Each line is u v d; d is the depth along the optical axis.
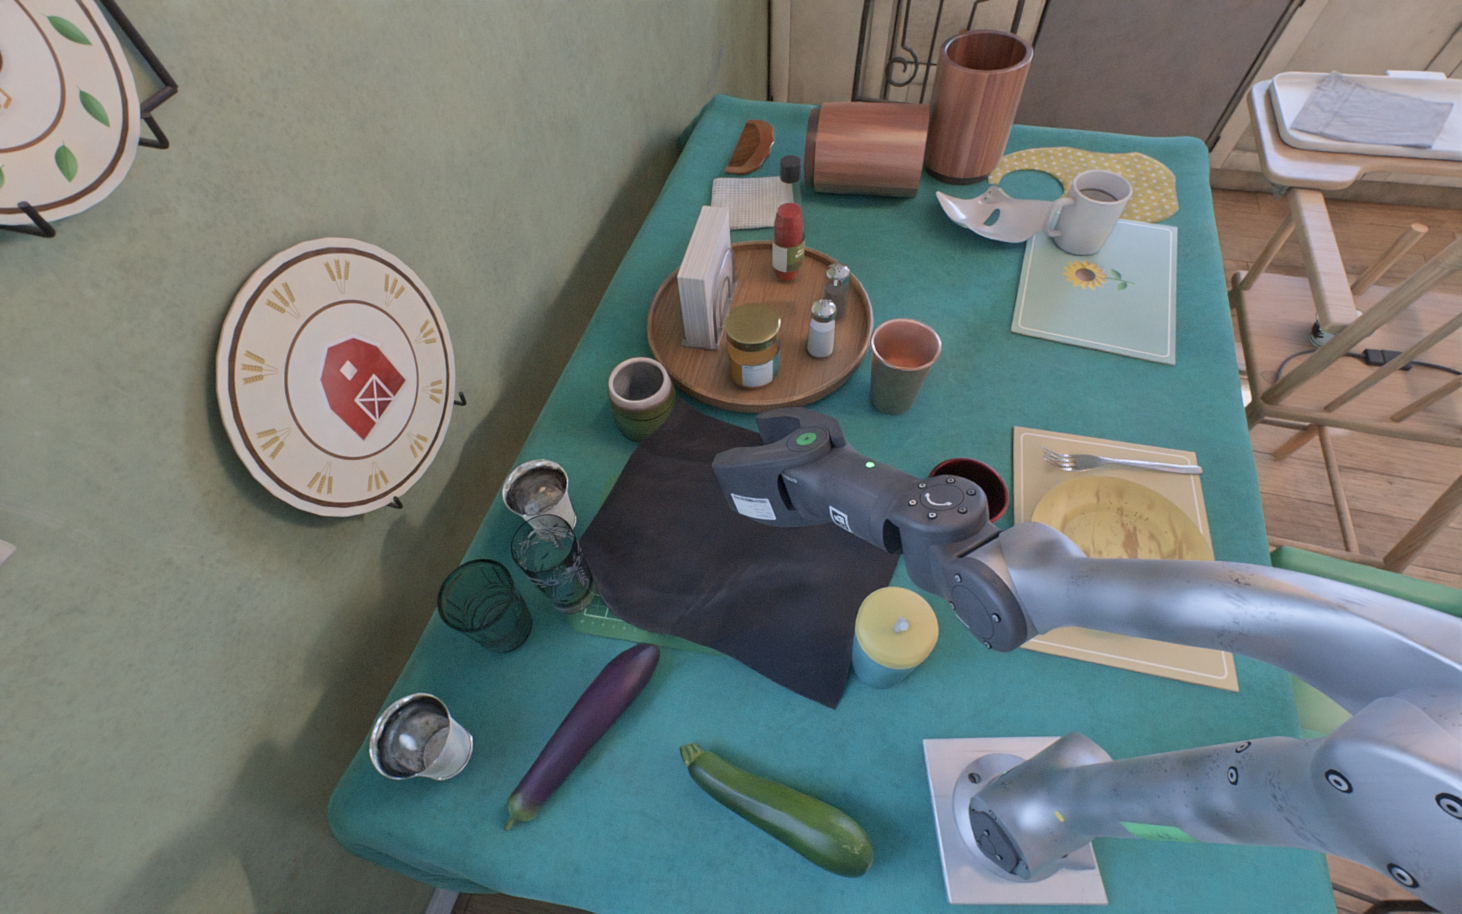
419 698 0.642
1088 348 0.936
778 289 1.001
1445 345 1.083
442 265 0.871
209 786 0.690
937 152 1.122
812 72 2.259
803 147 1.248
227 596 0.662
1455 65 1.784
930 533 0.464
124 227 0.512
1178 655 0.695
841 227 1.114
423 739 0.687
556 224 1.133
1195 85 1.979
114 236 0.507
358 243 0.705
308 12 0.621
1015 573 0.405
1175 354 0.921
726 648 0.730
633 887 0.610
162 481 0.577
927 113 1.030
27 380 0.475
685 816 0.647
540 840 0.639
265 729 0.744
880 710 0.689
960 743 0.656
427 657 0.739
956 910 0.591
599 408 0.933
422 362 0.811
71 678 0.543
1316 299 0.942
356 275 0.709
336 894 0.929
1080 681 0.692
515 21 0.914
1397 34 1.770
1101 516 0.785
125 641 0.576
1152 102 2.045
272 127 0.608
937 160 1.132
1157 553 0.755
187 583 0.619
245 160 0.590
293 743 0.789
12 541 0.486
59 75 0.433
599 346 0.986
